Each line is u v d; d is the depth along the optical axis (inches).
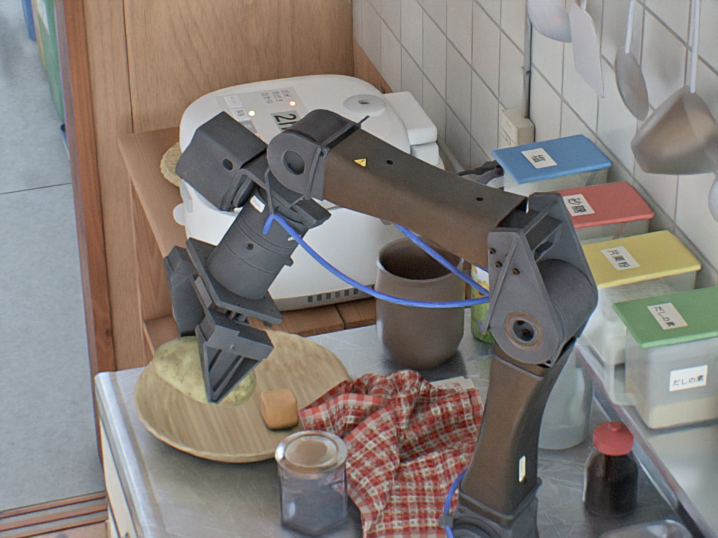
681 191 74.36
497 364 64.29
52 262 154.62
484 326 63.22
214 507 78.14
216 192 67.87
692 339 68.14
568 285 62.98
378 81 114.87
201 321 71.90
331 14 117.95
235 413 83.48
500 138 94.49
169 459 80.98
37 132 174.87
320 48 118.76
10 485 129.01
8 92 182.21
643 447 69.79
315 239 92.95
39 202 163.35
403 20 107.84
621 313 69.39
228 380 69.44
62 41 115.30
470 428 82.53
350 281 66.94
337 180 64.62
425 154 96.09
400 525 76.46
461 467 77.75
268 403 82.06
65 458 131.65
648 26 75.10
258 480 79.71
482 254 62.57
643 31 75.64
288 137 65.15
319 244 93.15
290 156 66.06
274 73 118.52
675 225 75.40
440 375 86.49
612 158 80.72
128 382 86.00
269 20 116.78
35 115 177.91
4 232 158.87
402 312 85.23
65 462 131.25
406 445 81.42
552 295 62.30
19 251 156.15
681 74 72.77
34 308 148.54
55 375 140.49
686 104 68.77
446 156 98.96
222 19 115.75
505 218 63.20
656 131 68.90
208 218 93.05
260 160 67.64
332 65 119.57
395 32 109.77
